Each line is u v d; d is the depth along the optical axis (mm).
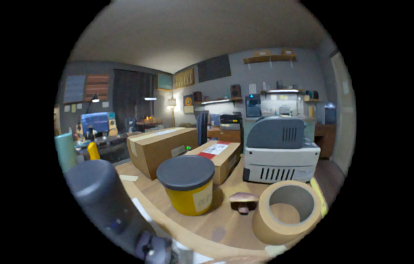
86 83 777
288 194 91
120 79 1513
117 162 1479
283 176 137
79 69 522
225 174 212
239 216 101
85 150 608
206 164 149
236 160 278
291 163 129
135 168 249
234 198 110
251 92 1868
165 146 255
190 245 53
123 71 1582
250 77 1827
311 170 98
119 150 1581
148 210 107
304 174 108
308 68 1039
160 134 302
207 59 2256
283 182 104
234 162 261
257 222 64
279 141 145
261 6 480
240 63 1882
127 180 179
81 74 599
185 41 1433
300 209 55
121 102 1632
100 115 1086
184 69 2729
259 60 1607
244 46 1596
